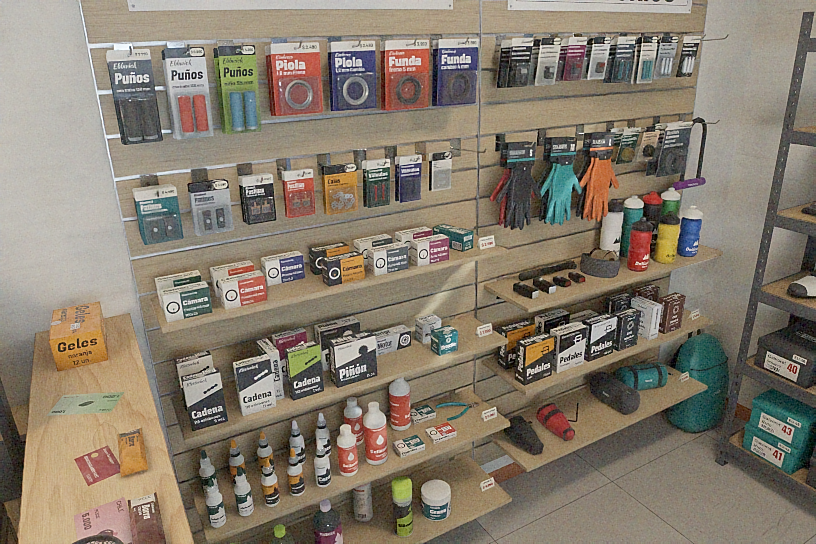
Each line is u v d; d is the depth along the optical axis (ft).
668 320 7.474
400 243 5.379
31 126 4.173
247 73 4.436
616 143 6.897
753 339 8.736
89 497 2.825
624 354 7.077
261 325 5.497
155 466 3.036
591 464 8.283
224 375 5.467
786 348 7.112
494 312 6.922
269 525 6.260
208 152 4.787
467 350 5.941
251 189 4.662
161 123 4.545
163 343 5.088
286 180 4.779
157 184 4.662
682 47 6.626
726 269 8.907
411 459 5.886
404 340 5.996
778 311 8.309
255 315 5.436
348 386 5.371
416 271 5.375
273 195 4.771
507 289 6.545
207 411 4.790
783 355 7.136
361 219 5.691
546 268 6.881
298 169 4.868
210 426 4.845
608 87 6.724
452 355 5.855
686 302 8.948
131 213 4.638
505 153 5.966
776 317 8.353
